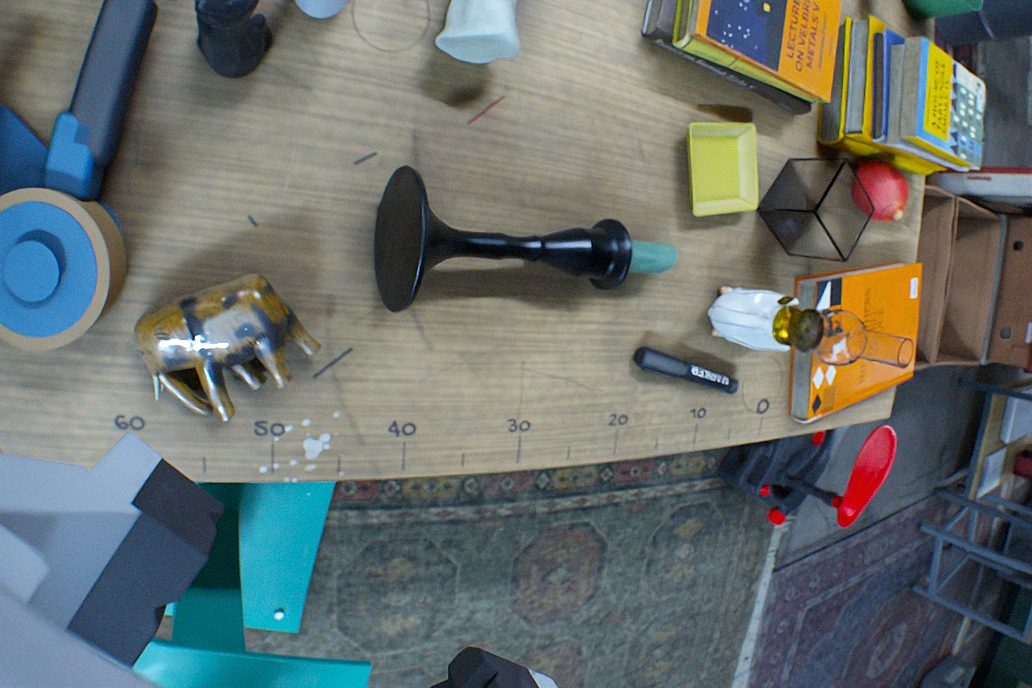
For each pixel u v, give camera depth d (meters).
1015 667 3.681
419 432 0.436
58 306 0.249
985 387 2.469
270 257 0.365
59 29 0.266
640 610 1.577
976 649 3.704
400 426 0.427
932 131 0.601
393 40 0.396
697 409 0.597
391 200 0.379
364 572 1.120
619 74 0.507
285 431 0.378
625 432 0.548
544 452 0.501
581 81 0.487
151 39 0.303
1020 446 2.802
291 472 0.381
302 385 0.383
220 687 0.464
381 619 1.145
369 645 1.130
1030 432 2.723
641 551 1.552
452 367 0.448
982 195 1.769
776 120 0.622
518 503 1.322
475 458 0.465
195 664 0.451
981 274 1.862
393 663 1.164
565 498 1.395
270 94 0.353
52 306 0.247
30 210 0.236
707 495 1.673
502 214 0.460
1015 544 3.516
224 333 0.314
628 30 0.507
